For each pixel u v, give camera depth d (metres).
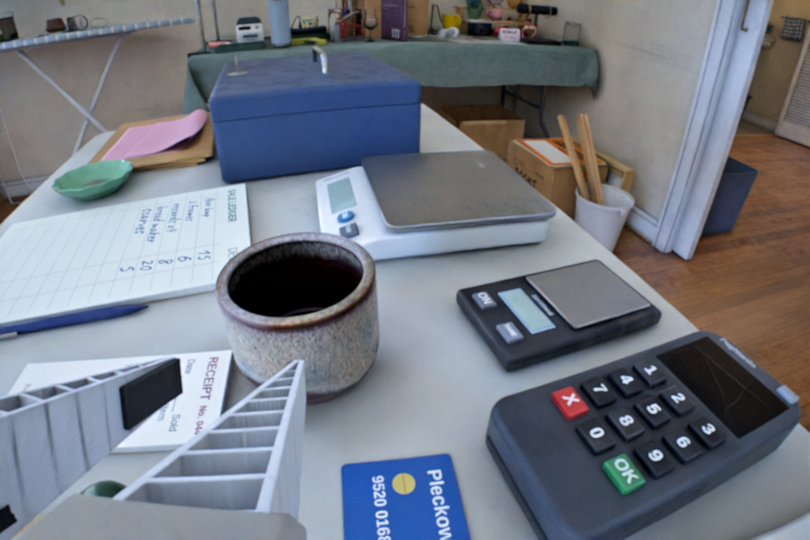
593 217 1.692
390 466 0.207
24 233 0.383
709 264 1.753
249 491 0.055
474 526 0.182
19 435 0.072
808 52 3.335
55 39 1.632
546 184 1.861
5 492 0.067
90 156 0.597
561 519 0.156
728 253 1.835
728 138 1.465
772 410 0.193
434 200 0.378
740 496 0.186
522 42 2.013
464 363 0.268
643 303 0.291
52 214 0.433
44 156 2.201
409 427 0.228
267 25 2.225
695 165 1.603
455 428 0.228
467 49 1.838
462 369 0.264
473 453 0.215
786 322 1.423
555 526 0.156
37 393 0.088
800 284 1.631
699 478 0.167
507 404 0.204
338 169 0.532
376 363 0.267
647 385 0.212
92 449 0.094
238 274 0.232
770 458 0.202
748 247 1.887
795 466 0.196
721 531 0.172
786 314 1.462
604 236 1.721
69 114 2.137
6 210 2.124
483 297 0.296
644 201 1.902
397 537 0.177
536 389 0.212
